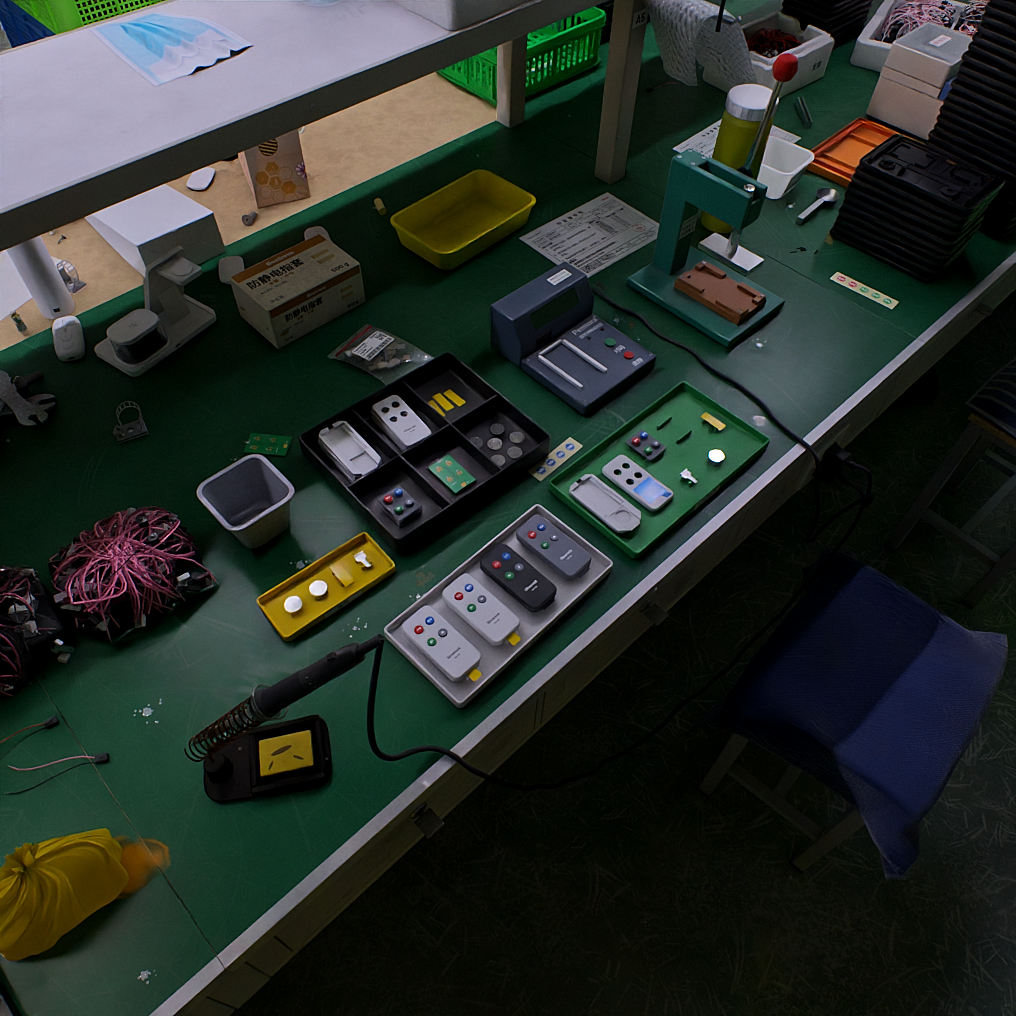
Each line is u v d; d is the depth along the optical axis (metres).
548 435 1.041
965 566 1.871
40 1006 0.689
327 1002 1.336
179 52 0.953
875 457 2.066
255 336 1.195
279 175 1.361
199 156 0.872
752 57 1.582
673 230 1.207
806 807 1.538
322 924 0.850
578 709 1.647
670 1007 1.339
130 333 1.115
